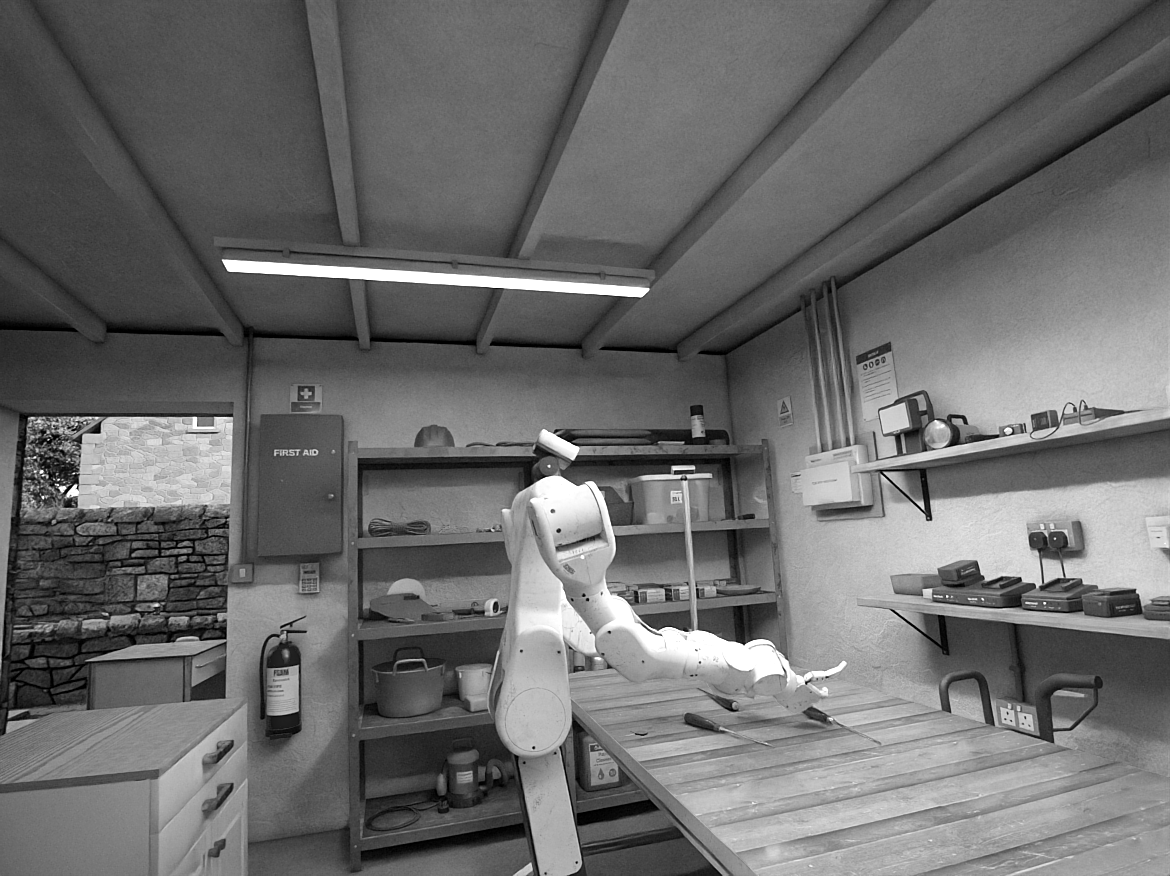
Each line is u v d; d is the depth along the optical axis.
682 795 1.142
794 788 1.141
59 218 1.991
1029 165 1.999
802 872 0.854
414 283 2.686
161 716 1.930
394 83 1.512
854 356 2.772
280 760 2.817
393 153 1.786
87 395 2.825
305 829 2.799
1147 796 0.989
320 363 3.155
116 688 2.523
